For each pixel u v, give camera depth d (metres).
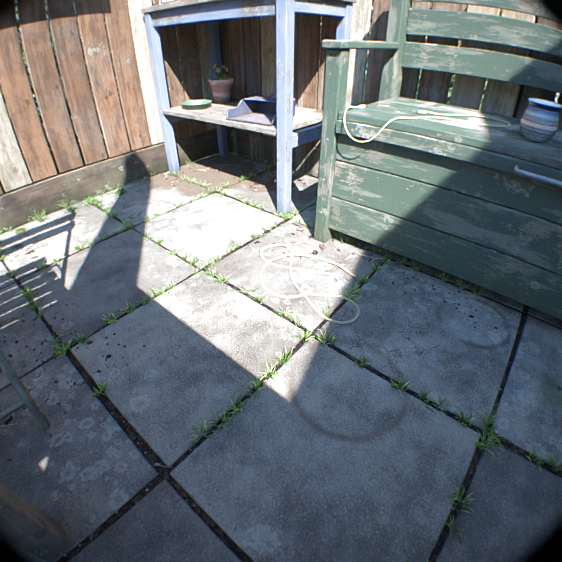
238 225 1.337
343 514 0.530
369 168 0.987
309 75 1.498
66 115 1.347
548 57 0.896
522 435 0.623
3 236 1.301
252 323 0.896
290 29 1.011
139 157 1.699
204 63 1.755
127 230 1.323
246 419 0.675
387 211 1.007
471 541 0.479
